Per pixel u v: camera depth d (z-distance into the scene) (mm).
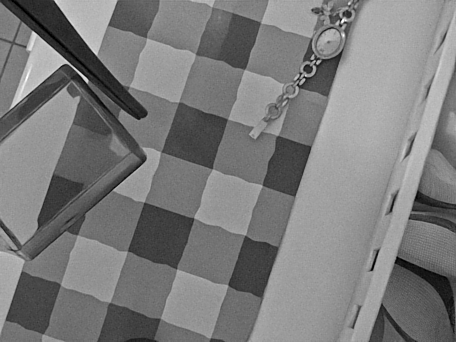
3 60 1531
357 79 653
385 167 646
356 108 650
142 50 656
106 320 638
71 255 642
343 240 641
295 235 642
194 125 650
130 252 642
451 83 647
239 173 646
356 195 644
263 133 649
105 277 640
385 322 617
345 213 643
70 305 639
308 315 636
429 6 657
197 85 652
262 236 640
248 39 656
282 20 657
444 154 642
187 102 652
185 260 641
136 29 658
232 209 643
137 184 647
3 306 641
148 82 654
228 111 651
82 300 639
